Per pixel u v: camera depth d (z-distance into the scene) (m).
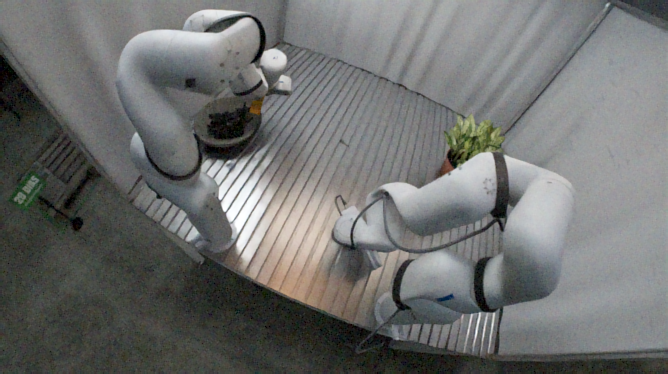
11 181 1.284
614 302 0.349
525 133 1.025
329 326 1.431
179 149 0.343
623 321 0.310
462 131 0.908
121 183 0.668
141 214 1.523
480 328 0.704
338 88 1.188
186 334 1.214
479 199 0.295
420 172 1.007
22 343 0.802
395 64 1.235
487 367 1.385
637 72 0.417
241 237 0.736
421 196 0.387
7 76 1.325
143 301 1.238
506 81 1.028
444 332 0.684
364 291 0.722
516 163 0.321
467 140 0.866
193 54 0.248
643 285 0.297
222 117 0.880
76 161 1.436
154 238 1.466
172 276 1.375
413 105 1.241
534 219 0.218
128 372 0.979
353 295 0.710
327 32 1.223
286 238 0.764
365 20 1.087
